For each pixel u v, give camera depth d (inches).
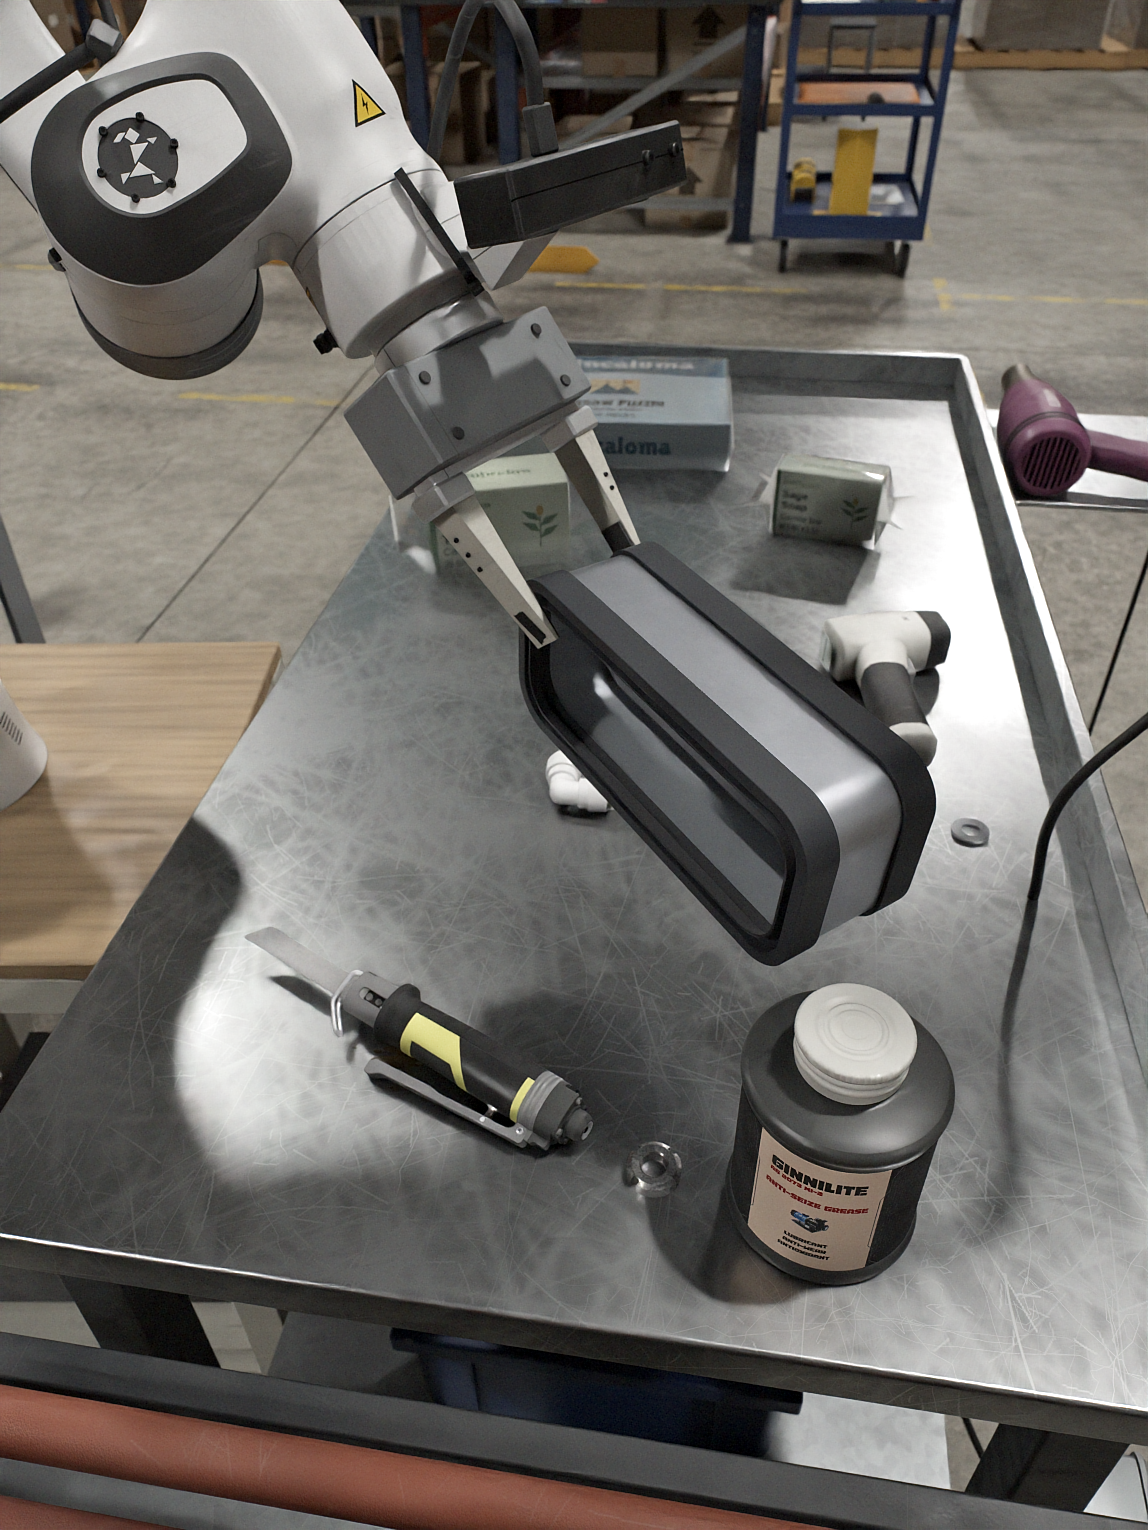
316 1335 38.80
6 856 32.44
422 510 21.72
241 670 39.76
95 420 133.81
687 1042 24.48
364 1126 22.97
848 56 343.04
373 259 20.69
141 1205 21.68
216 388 141.44
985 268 177.33
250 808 30.77
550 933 27.02
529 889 28.19
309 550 107.68
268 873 28.77
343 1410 19.69
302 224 20.85
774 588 39.60
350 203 20.50
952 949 26.45
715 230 197.74
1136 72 330.66
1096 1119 22.85
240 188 19.68
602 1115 23.09
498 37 178.67
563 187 17.90
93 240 19.44
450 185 20.79
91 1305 25.27
